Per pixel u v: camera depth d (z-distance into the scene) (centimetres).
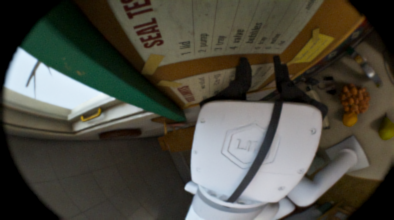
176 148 115.5
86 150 49.3
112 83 6.8
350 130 17.2
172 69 12.3
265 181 5.3
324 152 30.1
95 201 22.9
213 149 8.1
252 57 13.0
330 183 10.8
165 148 125.4
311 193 11.5
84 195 20.0
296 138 5.5
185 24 5.8
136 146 119.8
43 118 12.6
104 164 58.9
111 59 5.7
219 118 8.7
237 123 7.8
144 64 9.8
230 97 10.4
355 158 10.9
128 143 107.4
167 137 119.2
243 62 10.7
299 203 11.3
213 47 9.5
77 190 18.6
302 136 5.3
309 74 28.5
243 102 8.2
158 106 15.6
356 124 14.5
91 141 58.6
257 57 13.2
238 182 6.1
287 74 8.6
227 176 6.7
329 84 23.8
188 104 29.0
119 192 50.2
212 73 15.5
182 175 195.2
